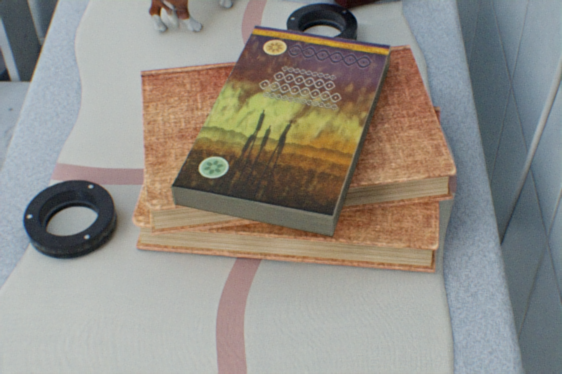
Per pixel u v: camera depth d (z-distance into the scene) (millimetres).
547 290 746
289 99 629
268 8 828
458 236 646
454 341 584
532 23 799
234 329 586
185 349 575
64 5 828
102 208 634
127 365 566
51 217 647
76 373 561
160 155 615
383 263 618
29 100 738
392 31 809
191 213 601
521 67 841
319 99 630
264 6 830
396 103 656
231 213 577
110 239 636
